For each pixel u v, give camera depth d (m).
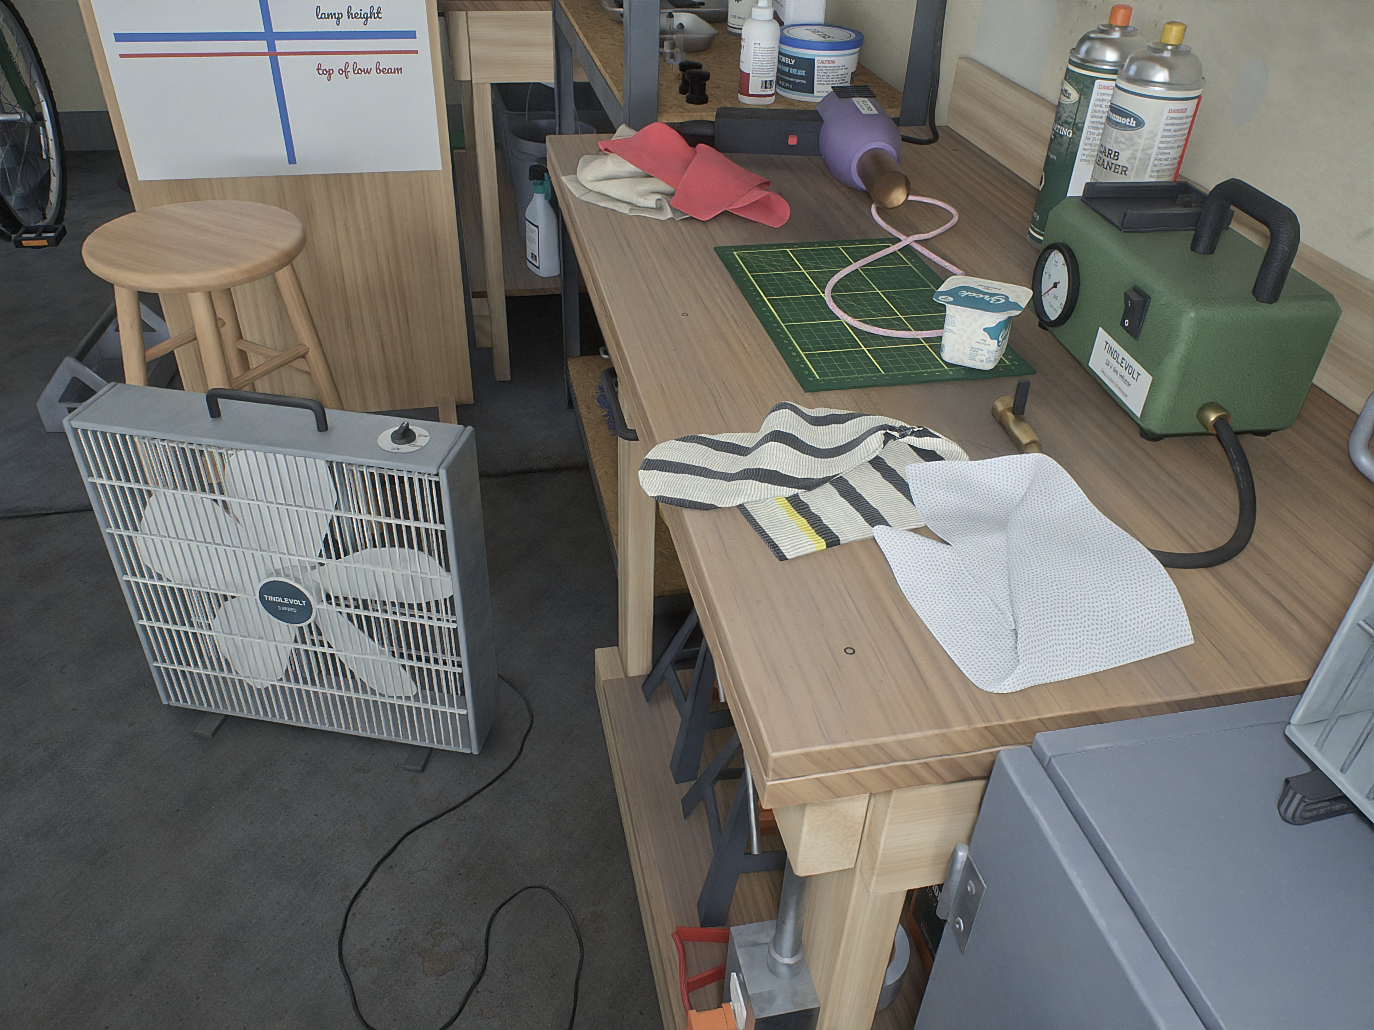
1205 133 0.913
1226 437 0.667
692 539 0.610
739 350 0.805
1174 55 0.833
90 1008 1.291
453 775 1.603
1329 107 0.783
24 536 2.037
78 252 3.148
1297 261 0.796
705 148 1.096
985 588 0.563
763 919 1.266
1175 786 0.421
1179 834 0.402
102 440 1.385
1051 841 0.403
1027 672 0.507
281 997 1.311
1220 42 0.885
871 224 1.035
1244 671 0.535
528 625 1.883
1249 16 0.851
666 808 1.394
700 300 0.876
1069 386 0.775
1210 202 0.697
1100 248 0.743
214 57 1.908
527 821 1.539
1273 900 0.380
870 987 0.700
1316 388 0.789
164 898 1.416
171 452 1.514
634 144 1.091
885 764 0.502
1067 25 1.096
